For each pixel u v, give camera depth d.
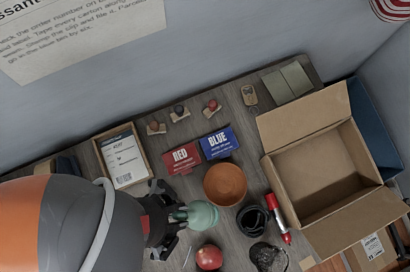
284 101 0.980
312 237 0.756
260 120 0.796
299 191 0.917
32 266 0.248
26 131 0.767
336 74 1.610
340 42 1.131
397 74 1.397
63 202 0.271
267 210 0.909
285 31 0.852
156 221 0.437
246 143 0.953
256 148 0.950
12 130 0.727
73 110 0.778
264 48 0.909
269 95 0.988
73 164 0.919
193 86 0.968
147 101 0.930
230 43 0.793
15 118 0.681
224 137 0.936
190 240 0.890
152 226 0.426
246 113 0.975
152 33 0.612
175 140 0.956
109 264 0.257
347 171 0.929
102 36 0.550
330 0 0.770
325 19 0.876
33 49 0.495
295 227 0.817
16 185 0.279
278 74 1.004
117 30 0.553
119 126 0.929
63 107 0.739
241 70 1.005
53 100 0.687
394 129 1.573
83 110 0.803
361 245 1.555
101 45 0.574
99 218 0.265
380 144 1.672
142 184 0.926
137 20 0.550
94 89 0.725
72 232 0.251
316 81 0.999
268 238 0.890
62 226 0.256
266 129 0.808
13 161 0.911
